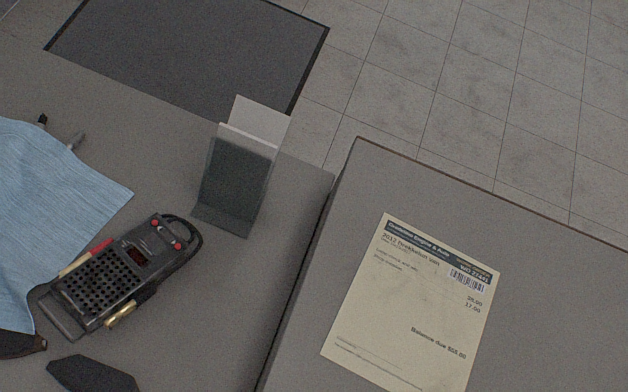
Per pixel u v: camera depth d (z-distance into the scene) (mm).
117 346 1008
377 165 1161
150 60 2343
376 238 1080
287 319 993
